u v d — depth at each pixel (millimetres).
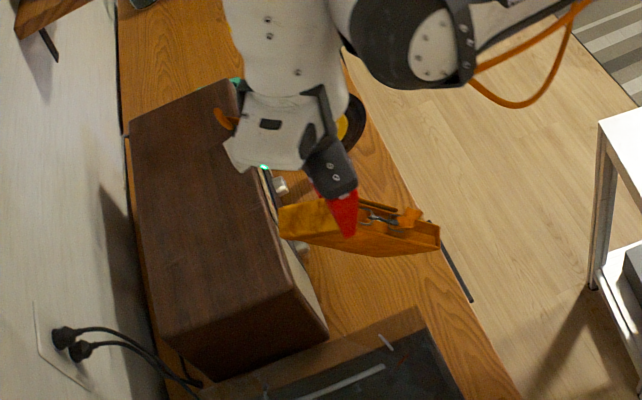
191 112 1077
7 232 660
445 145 2308
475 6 506
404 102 2470
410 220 770
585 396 1651
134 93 1434
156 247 895
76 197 963
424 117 2407
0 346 521
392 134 2372
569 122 2306
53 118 980
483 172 2209
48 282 725
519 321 1834
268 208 934
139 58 1520
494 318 1851
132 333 950
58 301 730
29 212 753
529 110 2367
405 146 2327
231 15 513
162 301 832
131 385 836
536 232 2028
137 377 876
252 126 559
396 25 478
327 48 563
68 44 1194
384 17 479
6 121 773
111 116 1350
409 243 779
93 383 713
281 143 545
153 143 1040
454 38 495
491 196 2141
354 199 633
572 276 1908
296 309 869
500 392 891
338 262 1074
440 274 1037
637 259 1643
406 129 2380
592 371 1698
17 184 745
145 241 904
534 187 2142
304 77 551
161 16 1627
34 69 954
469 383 907
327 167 615
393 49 484
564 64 2499
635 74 2412
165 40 1552
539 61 2526
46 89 988
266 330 875
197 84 1420
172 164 1002
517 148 2259
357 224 720
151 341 1019
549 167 2188
